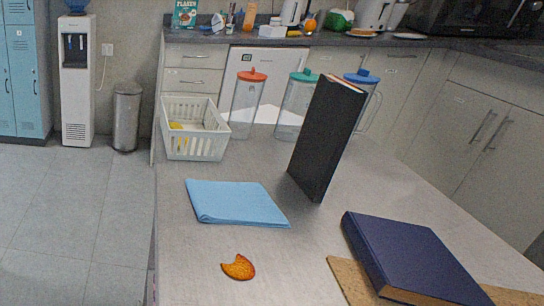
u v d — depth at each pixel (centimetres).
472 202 175.7
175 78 241.0
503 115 164.3
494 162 166.5
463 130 183.8
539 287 53.6
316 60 215.3
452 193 187.1
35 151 307.8
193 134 86.7
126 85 279.6
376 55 206.6
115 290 172.2
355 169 85.6
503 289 52.8
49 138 330.3
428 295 48.2
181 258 60.6
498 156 164.9
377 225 62.3
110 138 328.2
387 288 50.6
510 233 156.9
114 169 276.9
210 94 240.8
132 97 275.7
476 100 178.1
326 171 69.8
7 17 259.4
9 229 214.9
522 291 52.4
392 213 70.2
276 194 76.9
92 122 311.4
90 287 174.1
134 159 290.8
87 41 262.6
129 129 290.0
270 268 58.1
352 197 75.3
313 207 72.5
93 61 286.0
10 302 167.3
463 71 186.7
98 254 194.3
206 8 262.6
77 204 236.4
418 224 67.1
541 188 146.5
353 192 77.0
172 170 87.1
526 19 187.4
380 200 74.2
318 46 211.3
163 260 60.3
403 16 235.7
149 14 273.9
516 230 154.6
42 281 178.2
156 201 76.1
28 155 301.4
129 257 191.7
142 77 300.2
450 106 192.8
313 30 234.7
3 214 228.4
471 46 180.7
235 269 57.0
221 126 92.2
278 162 89.5
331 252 61.0
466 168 180.4
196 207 71.8
